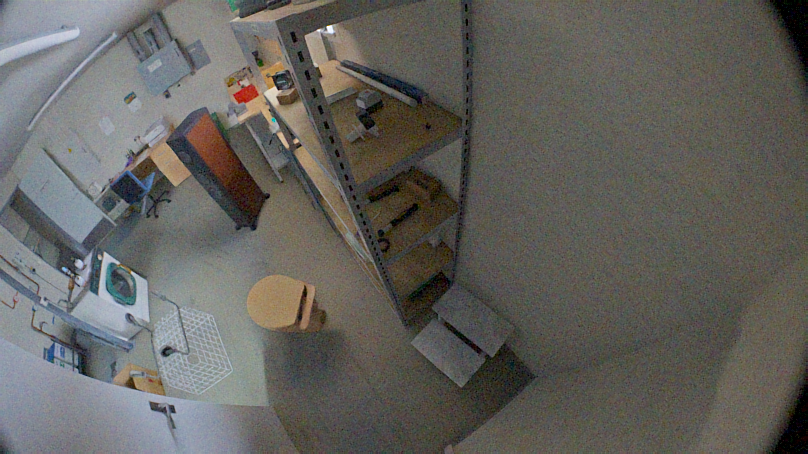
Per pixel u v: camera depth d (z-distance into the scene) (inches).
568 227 24.80
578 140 18.40
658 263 15.53
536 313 39.76
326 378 64.27
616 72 11.94
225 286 86.16
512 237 35.53
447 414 54.49
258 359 69.35
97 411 15.02
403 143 29.05
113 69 80.08
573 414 22.25
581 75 14.62
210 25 103.14
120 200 122.27
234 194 86.56
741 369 4.19
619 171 16.11
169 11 82.13
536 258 32.84
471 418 52.74
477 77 24.23
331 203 48.53
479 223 41.66
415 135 29.57
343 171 24.04
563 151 20.52
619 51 10.76
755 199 5.41
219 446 32.22
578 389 27.41
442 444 50.15
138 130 112.76
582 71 14.33
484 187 35.10
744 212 6.51
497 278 46.27
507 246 37.90
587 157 18.45
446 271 69.85
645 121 11.93
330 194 49.90
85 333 54.77
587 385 25.98
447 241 57.75
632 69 10.71
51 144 70.04
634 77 10.92
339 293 78.47
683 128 9.36
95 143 95.11
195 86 121.89
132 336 78.15
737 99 4.63
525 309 42.56
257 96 92.68
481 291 56.24
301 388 63.24
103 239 124.37
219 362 69.67
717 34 3.80
